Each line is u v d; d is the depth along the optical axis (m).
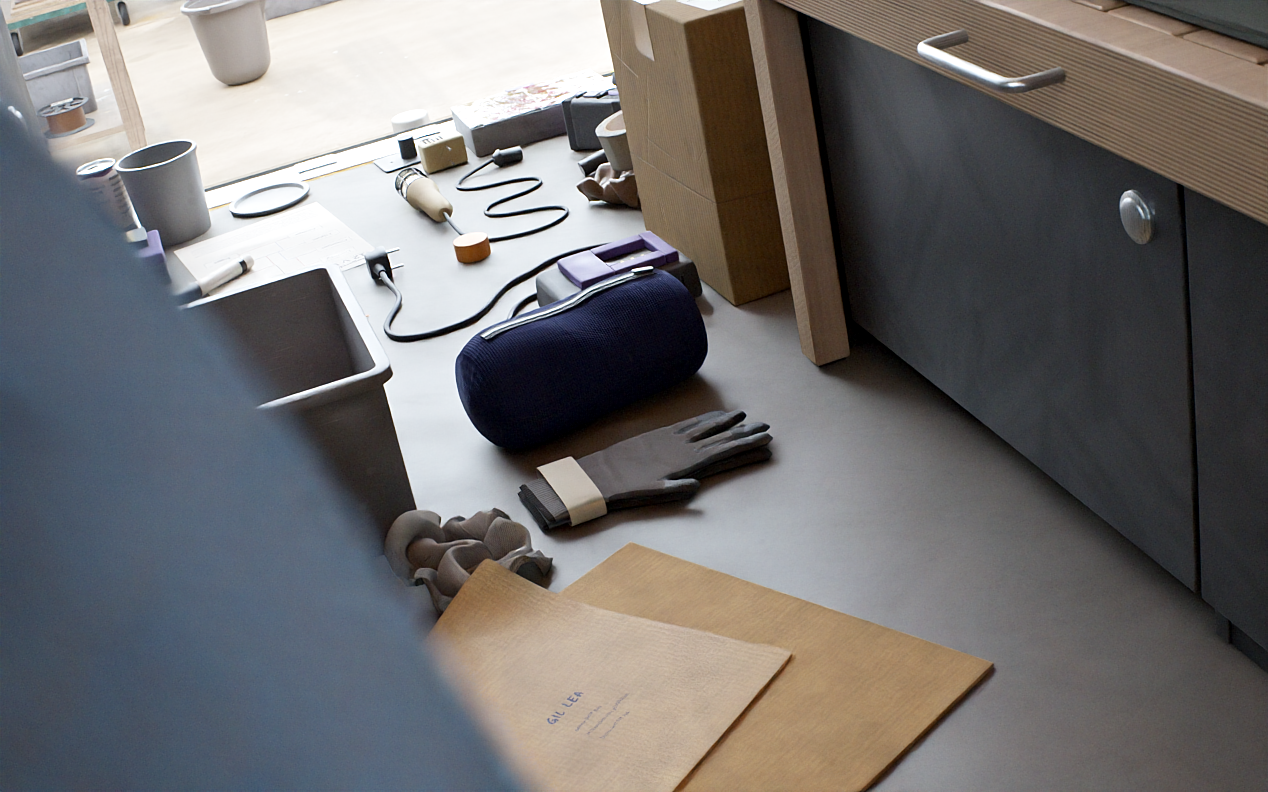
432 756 0.085
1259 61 0.897
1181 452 1.104
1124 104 0.964
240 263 2.177
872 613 1.276
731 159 1.743
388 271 2.063
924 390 1.569
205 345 0.083
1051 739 1.109
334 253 2.189
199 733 0.088
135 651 0.088
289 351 1.680
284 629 0.086
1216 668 1.138
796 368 1.657
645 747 1.174
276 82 5.627
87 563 0.088
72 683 0.090
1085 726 1.113
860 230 1.530
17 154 0.082
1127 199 1.061
